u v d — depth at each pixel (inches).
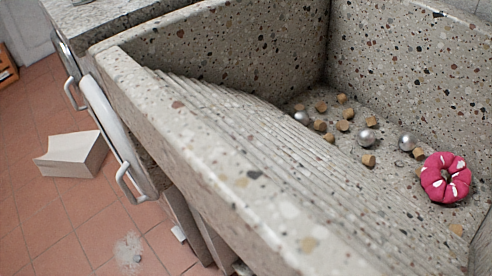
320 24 26.85
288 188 11.16
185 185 12.28
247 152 12.29
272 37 23.70
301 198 10.91
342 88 31.21
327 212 11.29
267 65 25.33
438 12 19.27
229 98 19.28
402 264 10.00
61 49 36.94
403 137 25.36
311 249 7.66
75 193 50.04
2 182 51.01
